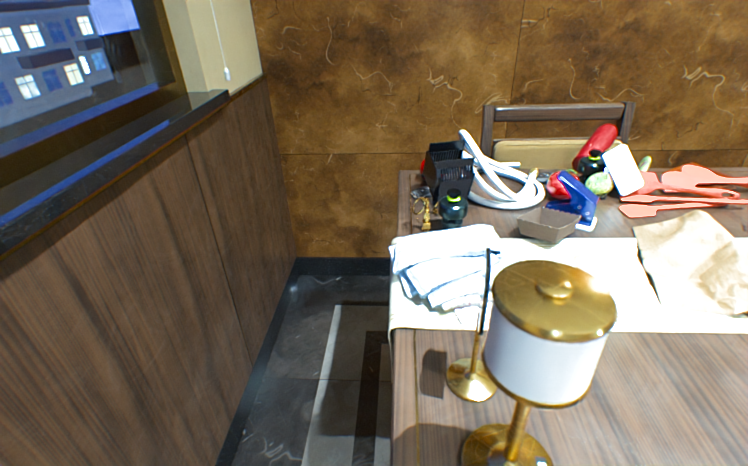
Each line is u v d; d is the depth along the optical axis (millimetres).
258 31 1381
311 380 1405
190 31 977
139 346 759
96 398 653
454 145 881
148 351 786
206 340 1017
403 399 485
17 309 519
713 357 522
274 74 1453
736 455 416
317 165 1630
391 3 1312
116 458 699
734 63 1344
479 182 866
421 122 1512
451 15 1320
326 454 1182
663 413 458
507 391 298
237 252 1205
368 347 1524
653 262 682
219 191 1087
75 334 611
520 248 745
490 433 431
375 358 1478
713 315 584
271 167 1514
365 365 1452
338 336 1576
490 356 309
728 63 1345
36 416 546
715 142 1486
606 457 419
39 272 550
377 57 1401
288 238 1739
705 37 1309
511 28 1329
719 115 1435
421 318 597
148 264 785
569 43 1342
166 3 948
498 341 292
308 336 1582
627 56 1353
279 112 1525
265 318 1451
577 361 265
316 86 1466
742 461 411
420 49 1380
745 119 1436
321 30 1367
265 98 1446
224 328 1119
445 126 1515
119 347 705
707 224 694
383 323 1628
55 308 575
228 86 1173
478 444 421
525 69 1393
